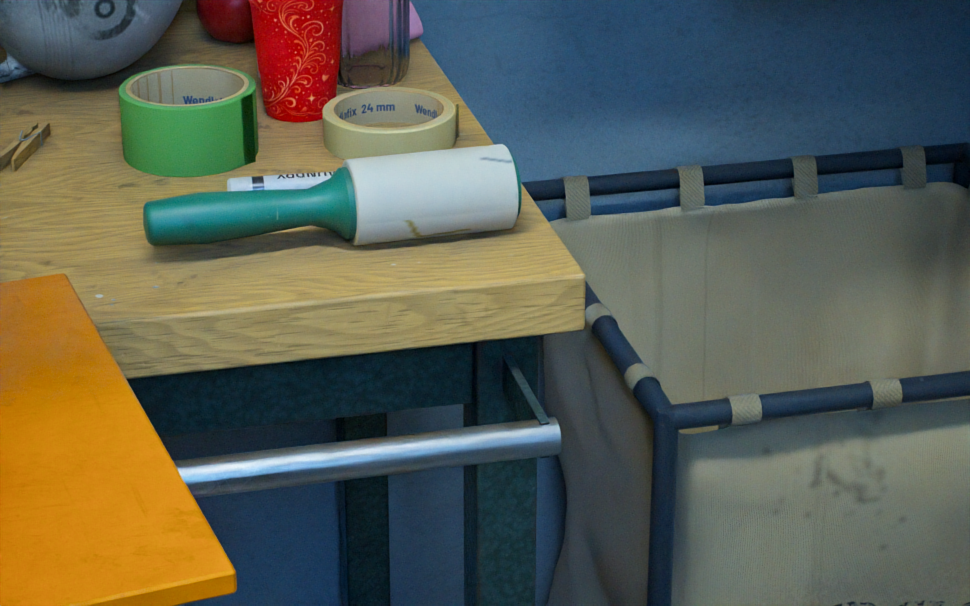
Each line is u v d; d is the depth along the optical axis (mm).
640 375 1517
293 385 1279
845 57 1921
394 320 1235
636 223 1881
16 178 1391
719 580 1573
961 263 1941
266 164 1414
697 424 1477
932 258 1966
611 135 1897
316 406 1289
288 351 1227
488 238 1301
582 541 1853
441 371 1299
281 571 2001
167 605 900
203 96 1456
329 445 1195
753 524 1552
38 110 1511
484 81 1847
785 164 1906
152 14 1519
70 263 1266
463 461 1208
